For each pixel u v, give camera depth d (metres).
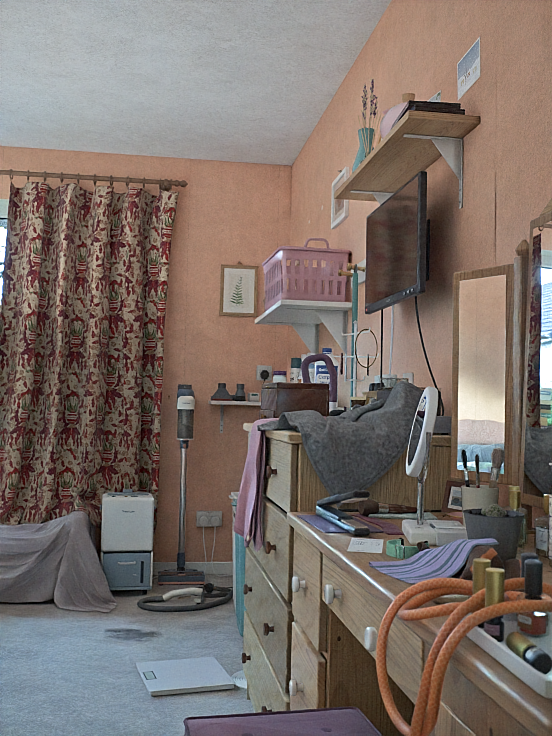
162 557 4.545
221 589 4.182
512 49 1.819
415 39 2.517
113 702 2.586
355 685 1.500
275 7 2.864
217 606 3.851
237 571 3.445
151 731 2.365
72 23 3.018
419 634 0.924
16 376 4.242
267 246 4.720
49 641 3.224
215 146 4.439
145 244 4.577
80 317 4.456
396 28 2.724
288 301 3.134
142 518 4.017
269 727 1.273
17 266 4.414
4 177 4.501
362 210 3.103
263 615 2.210
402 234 2.227
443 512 1.853
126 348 4.380
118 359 4.464
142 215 4.522
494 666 0.754
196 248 4.653
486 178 1.944
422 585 0.985
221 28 3.035
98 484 4.332
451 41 2.204
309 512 1.820
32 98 3.784
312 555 1.587
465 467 1.556
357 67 3.248
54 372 4.321
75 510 4.042
